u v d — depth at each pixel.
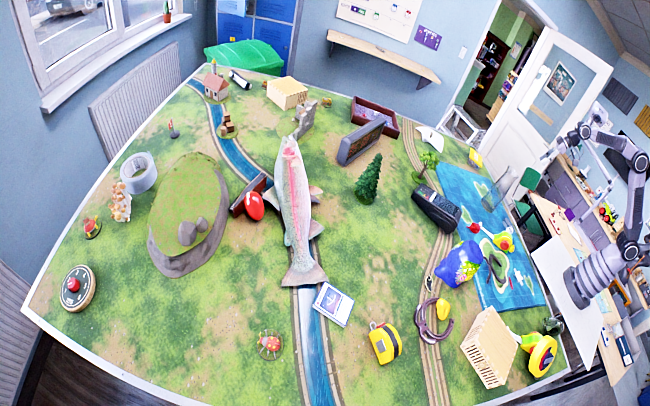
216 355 0.377
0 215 0.414
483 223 0.853
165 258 0.423
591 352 0.524
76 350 0.263
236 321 0.429
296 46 2.256
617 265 0.514
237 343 0.403
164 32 1.460
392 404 0.396
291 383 0.386
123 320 0.343
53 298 0.288
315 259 0.571
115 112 1.107
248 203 0.557
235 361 0.381
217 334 0.401
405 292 0.575
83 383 0.662
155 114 0.737
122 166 0.509
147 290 0.399
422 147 1.087
